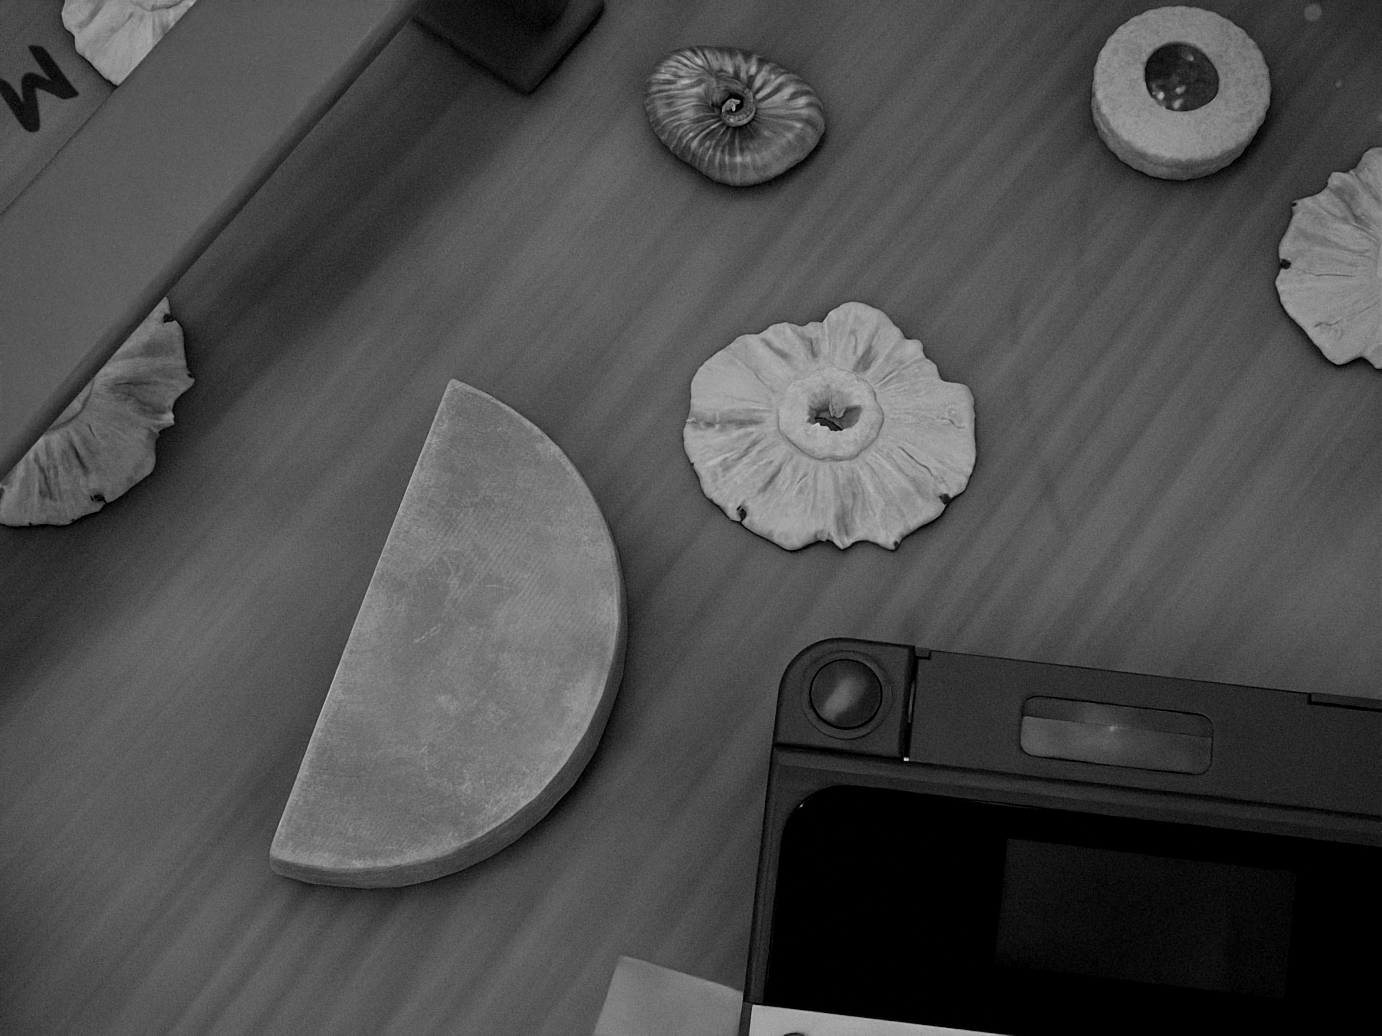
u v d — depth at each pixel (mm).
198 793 743
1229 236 789
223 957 729
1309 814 683
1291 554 759
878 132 801
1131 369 776
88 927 732
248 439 774
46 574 763
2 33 816
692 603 757
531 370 779
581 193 796
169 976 727
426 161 800
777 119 788
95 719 750
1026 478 767
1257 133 799
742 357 775
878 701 697
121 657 755
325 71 706
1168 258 787
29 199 696
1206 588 756
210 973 727
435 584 729
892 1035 684
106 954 729
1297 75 804
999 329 781
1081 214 792
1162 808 684
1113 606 755
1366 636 751
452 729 718
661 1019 721
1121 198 793
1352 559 758
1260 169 795
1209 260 786
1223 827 683
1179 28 791
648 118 803
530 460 740
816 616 755
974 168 797
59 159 700
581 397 777
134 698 751
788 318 783
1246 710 700
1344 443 768
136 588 761
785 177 797
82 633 757
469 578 729
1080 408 773
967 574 758
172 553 764
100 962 729
